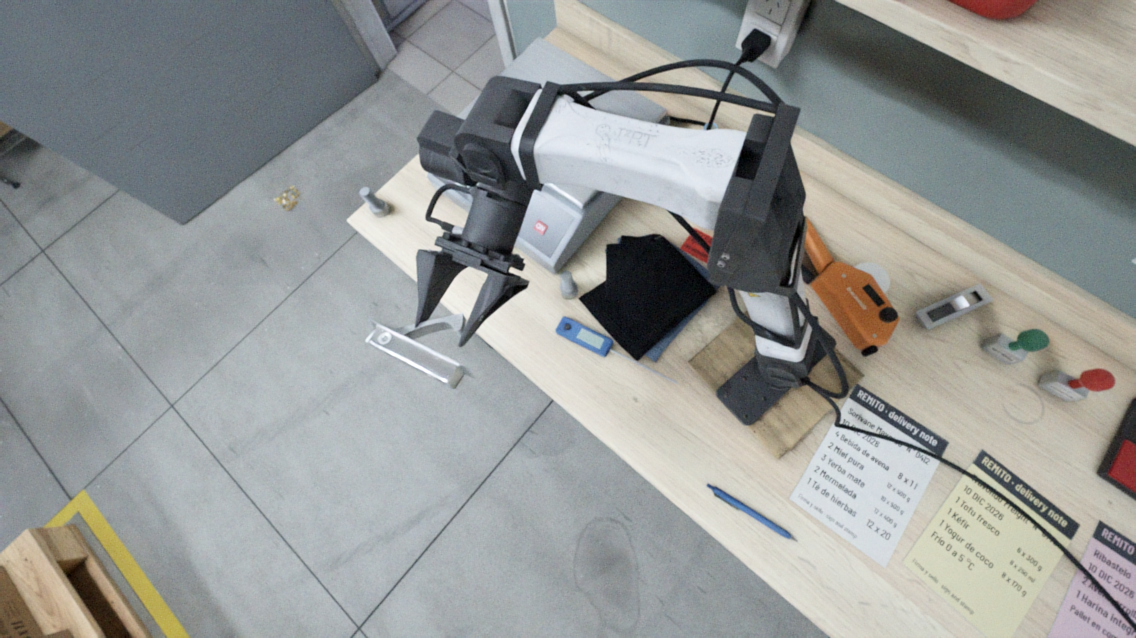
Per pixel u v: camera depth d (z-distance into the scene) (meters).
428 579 1.501
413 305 1.812
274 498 1.608
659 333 0.746
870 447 0.698
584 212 0.755
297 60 1.871
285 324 1.816
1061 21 0.362
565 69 0.831
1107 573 0.630
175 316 1.853
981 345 0.739
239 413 1.711
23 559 1.450
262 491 1.617
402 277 1.854
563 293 0.784
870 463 0.691
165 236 1.977
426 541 1.538
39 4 1.289
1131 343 0.683
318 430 1.675
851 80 0.685
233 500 1.613
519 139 0.386
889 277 0.783
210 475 1.644
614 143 0.370
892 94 0.661
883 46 0.621
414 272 0.834
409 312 1.804
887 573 0.645
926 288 0.774
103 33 1.419
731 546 0.666
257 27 1.697
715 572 1.464
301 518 1.582
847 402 0.720
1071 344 0.731
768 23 0.660
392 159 2.041
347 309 1.822
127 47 1.480
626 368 0.757
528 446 1.618
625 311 0.773
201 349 1.801
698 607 1.436
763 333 0.515
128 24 1.446
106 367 1.798
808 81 0.733
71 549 1.533
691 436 0.718
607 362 0.762
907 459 0.690
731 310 0.779
